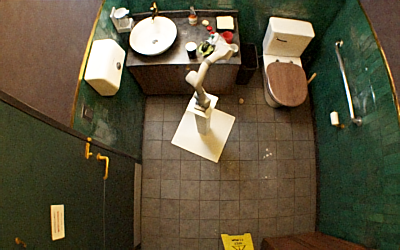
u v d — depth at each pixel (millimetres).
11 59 542
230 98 2425
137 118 2146
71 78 977
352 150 1504
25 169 634
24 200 604
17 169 588
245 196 2160
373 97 1216
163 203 2172
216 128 2333
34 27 635
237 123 2352
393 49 926
